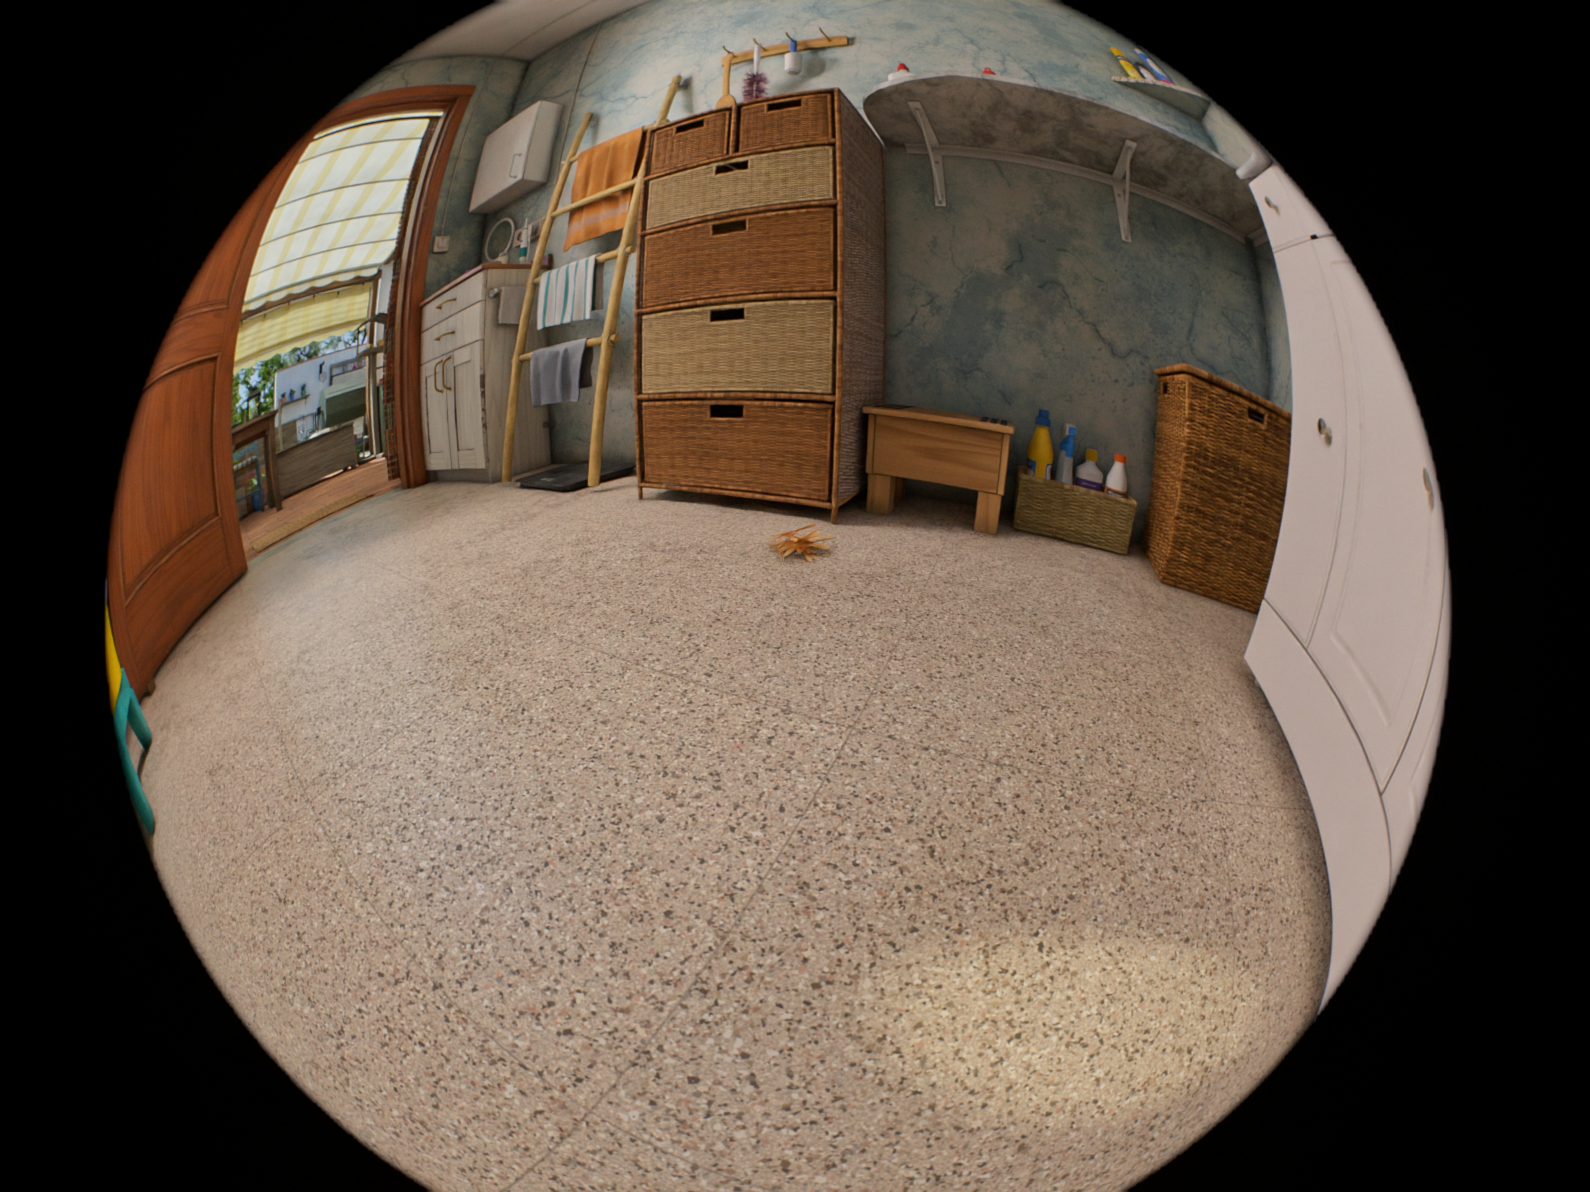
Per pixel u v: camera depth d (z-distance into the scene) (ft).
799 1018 0.711
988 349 3.380
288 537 4.036
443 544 3.125
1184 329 2.427
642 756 1.390
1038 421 3.191
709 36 2.285
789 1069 0.602
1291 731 1.049
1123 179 1.898
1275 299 1.483
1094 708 1.554
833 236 2.495
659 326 3.237
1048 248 2.714
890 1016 0.702
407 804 1.078
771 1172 0.372
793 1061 0.619
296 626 1.954
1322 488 0.897
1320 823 0.638
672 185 2.645
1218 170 0.784
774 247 2.660
